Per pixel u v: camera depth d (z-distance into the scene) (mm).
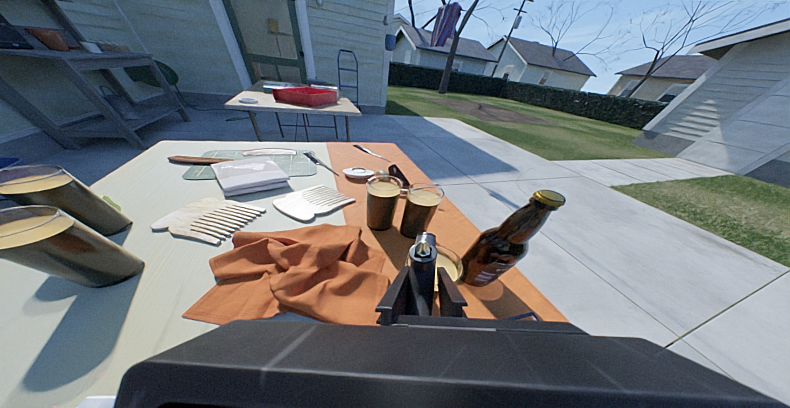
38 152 1578
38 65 1679
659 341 979
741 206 2572
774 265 1606
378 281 318
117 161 1697
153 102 2812
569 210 1940
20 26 1568
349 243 357
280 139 2549
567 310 1056
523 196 2065
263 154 655
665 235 1778
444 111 5818
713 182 3207
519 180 2400
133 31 2685
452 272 231
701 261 1535
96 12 2235
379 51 3623
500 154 3141
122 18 2553
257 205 448
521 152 3372
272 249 305
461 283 344
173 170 522
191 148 635
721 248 1714
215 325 251
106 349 220
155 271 298
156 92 2907
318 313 261
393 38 3082
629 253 1509
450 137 3614
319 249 315
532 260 1327
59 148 1710
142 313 252
